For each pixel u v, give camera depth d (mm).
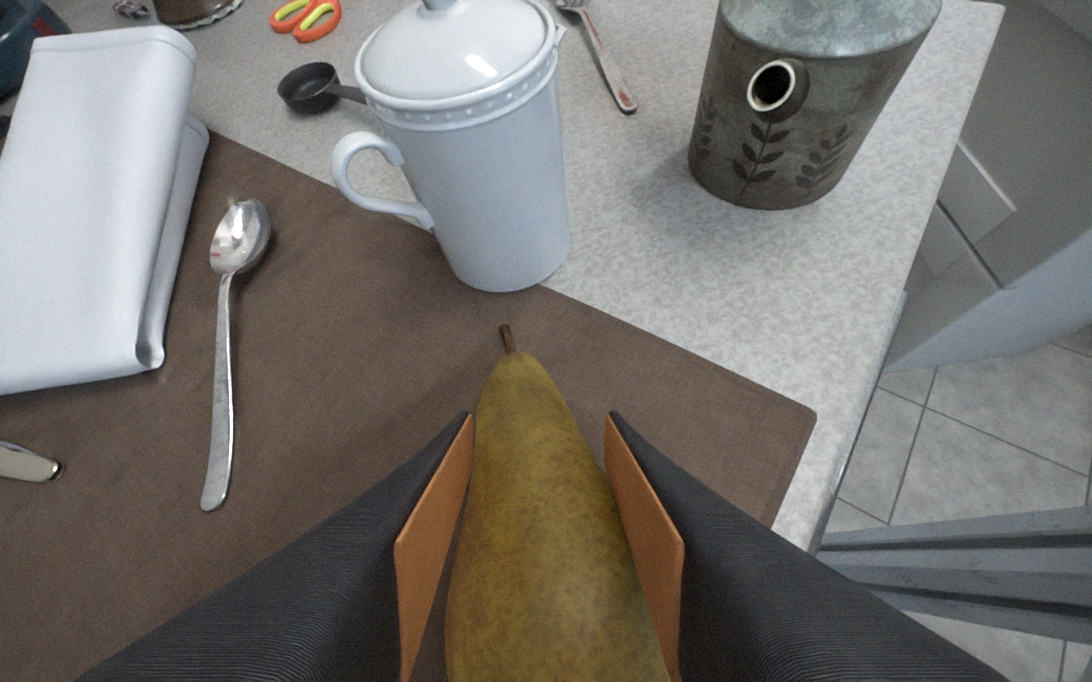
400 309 236
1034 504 886
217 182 313
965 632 811
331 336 234
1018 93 650
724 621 53
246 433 214
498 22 142
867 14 157
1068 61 583
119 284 229
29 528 208
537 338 215
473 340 219
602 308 219
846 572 340
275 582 55
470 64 137
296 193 294
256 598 52
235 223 275
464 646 102
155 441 220
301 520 190
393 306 237
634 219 242
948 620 823
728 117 202
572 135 282
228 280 239
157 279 253
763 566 58
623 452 109
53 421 235
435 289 238
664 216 240
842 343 192
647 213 243
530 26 146
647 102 286
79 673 175
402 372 217
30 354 224
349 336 232
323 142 318
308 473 199
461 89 137
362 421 207
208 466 205
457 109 138
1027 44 628
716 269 219
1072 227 603
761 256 219
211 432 212
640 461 98
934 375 1031
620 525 113
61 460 222
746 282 213
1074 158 594
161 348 241
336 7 400
